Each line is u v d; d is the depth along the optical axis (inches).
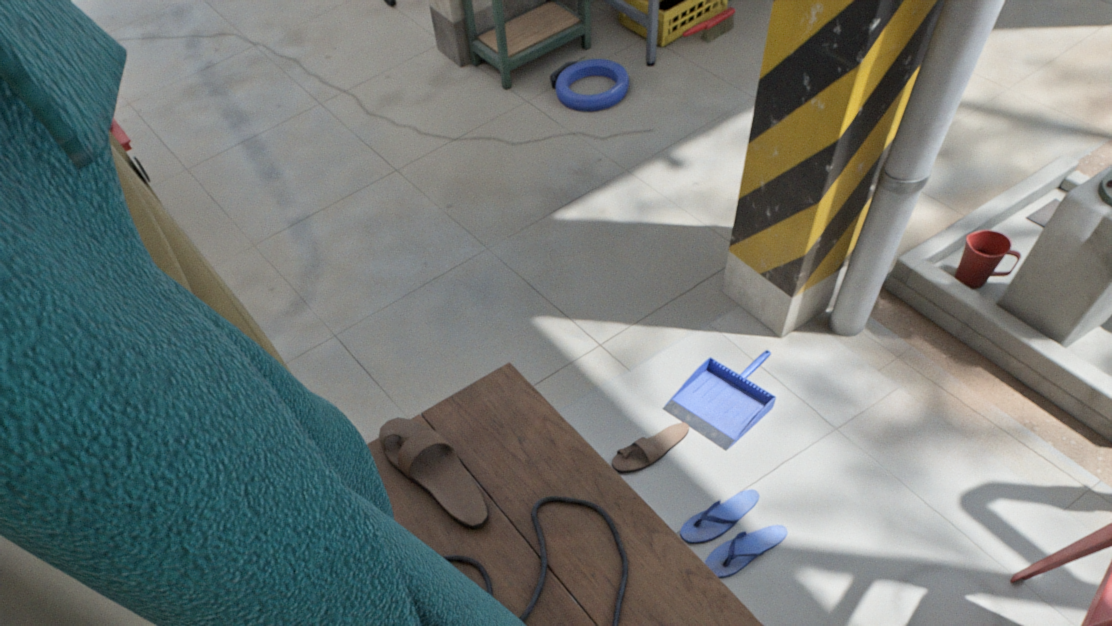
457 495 41.85
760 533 72.70
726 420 79.75
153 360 8.53
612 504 41.24
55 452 7.67
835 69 60.22
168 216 20.76
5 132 7.82
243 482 9.70
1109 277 68.14
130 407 8.17
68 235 8.25
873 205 70.52
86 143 5.73
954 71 58.52
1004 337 77.14
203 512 9.26
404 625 13.24
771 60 64.76
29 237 7.55
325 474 11.07
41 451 7.57
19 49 5.35
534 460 43.15
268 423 10.14
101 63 6.56
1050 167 86.66
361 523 11.70
